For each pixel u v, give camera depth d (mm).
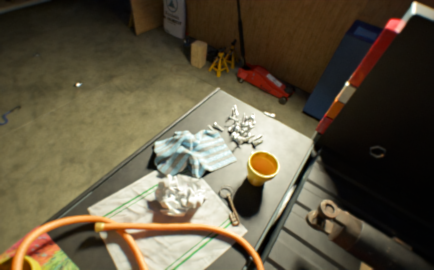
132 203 655
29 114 1964
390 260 478
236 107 991
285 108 2442
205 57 2737
